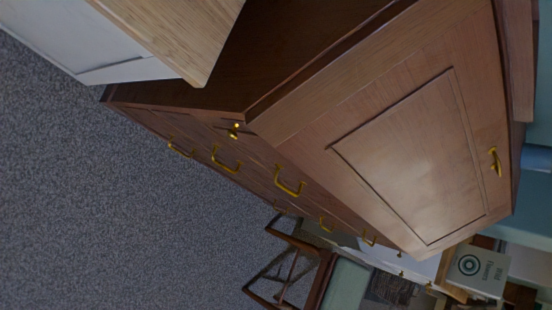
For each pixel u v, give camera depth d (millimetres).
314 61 413
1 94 760
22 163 823
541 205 931
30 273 857
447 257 1254
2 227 791
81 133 947
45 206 883
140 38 354
